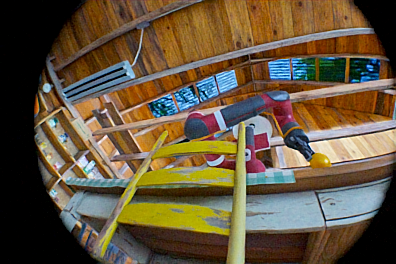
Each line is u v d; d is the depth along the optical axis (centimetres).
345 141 248.3
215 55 175.3
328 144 255.0
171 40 173.6
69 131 213.4
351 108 311.9
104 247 34.1
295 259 76.7
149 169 303.1
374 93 264.0
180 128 412.6
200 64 167.5
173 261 96.7
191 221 34.8
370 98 274.0
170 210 38.1
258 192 48.8
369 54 237.4
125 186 58.7
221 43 167.8
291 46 341.6
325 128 290.5
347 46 262.2
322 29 143.9
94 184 64.4
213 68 400.9
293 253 71.9
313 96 165.6
